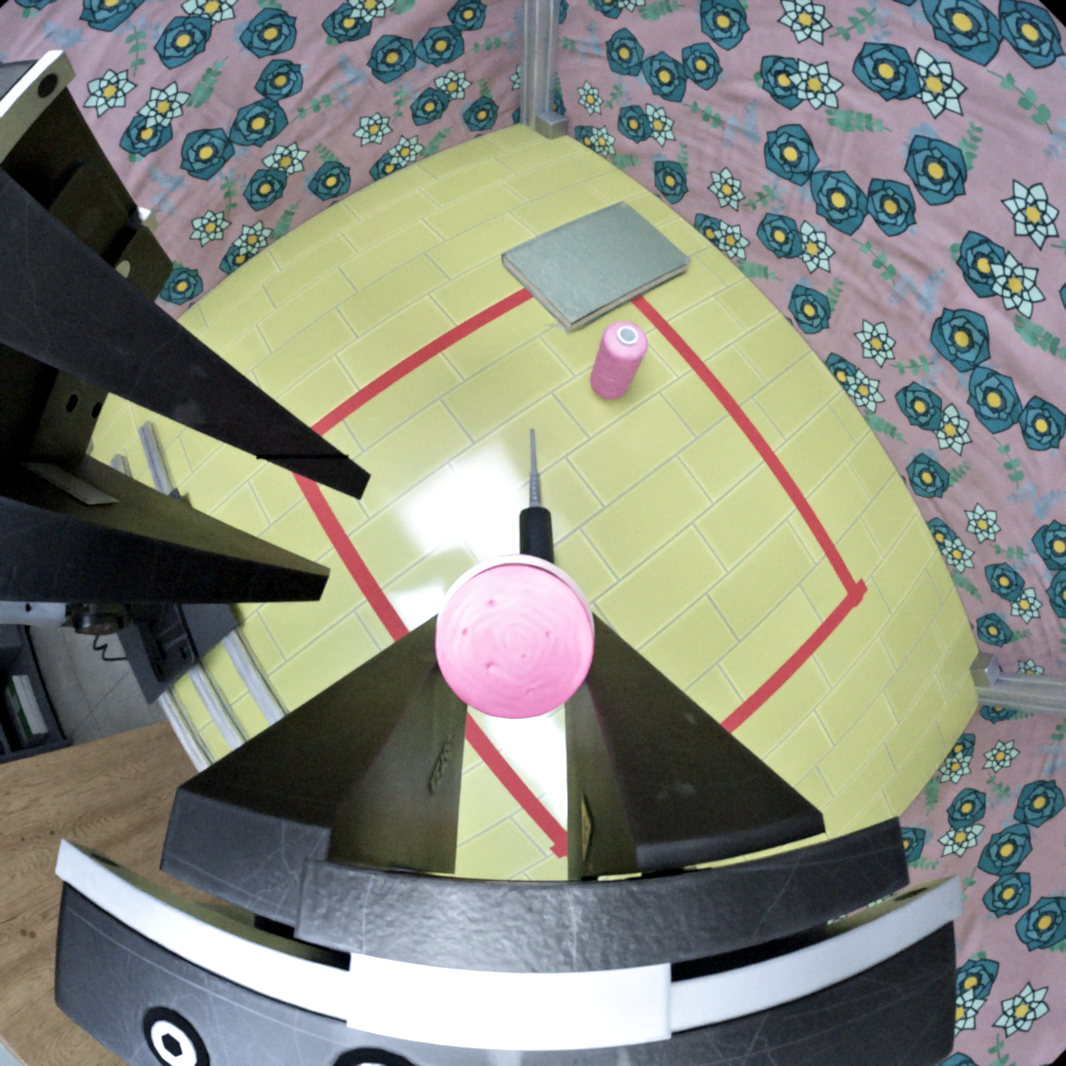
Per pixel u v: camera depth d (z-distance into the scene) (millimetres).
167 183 287
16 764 420
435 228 484
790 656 413
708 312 468
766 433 447
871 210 260
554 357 456
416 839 56
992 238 162
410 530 430
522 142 515
